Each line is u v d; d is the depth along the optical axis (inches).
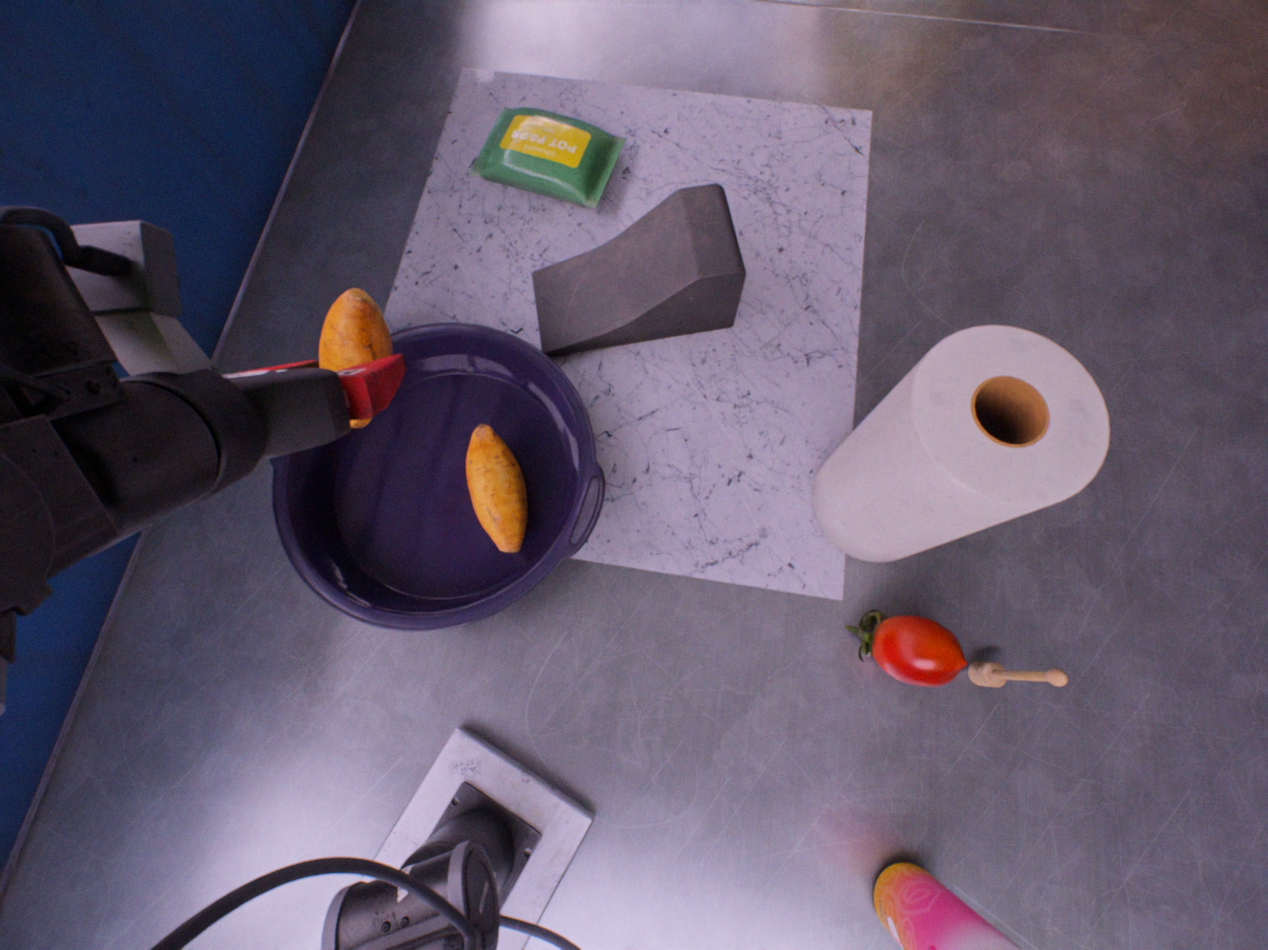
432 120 27.93
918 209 26.06
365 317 15.97
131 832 19.48
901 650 18.61
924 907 15.82
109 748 20.23
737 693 20.43
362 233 26.15
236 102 23.55
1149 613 20.98
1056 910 18.45
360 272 25.57
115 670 20.97
